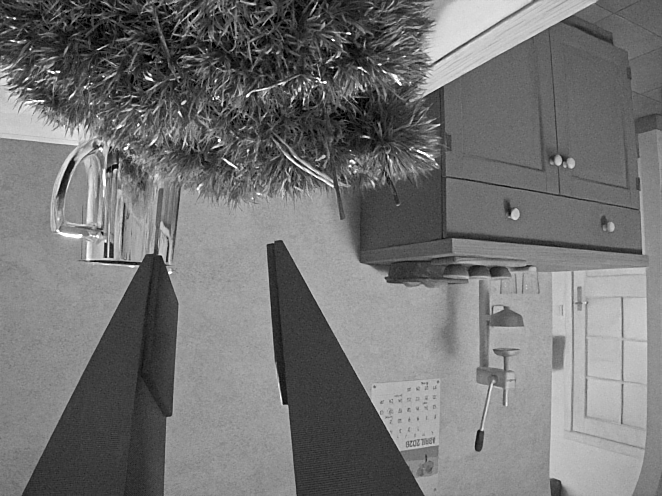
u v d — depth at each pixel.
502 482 1.974
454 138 1.376
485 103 1.440
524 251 1.420
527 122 1.509
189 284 1.523
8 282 1.309
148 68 0.147
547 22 0.199
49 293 1.353
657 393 2.559
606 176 1.663
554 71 1.587
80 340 1.378
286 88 0.150
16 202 1.334
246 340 1.583
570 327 3.972
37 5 0.134
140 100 0.155
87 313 1.393
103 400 0.094
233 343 1.565
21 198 1.340
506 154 1.462
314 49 0.137
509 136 1.469
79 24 0.137
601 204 1.631
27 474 1.283
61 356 1.352
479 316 1.796
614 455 3.501
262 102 0.155
